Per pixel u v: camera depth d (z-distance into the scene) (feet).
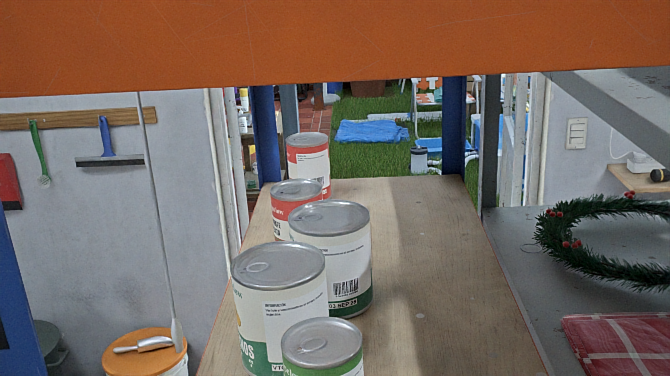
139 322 8.604
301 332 1.949
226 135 7.877
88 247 8.196
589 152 7.561
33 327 0.979
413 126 19.970
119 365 7.772
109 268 8.304
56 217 8.048
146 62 0.829
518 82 7.801
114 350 7.858
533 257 3.438
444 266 2.920
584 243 3.554
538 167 7.871
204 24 0.809
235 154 8.230
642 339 2.654
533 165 7.863
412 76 0.828
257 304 2.113
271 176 4.034
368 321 2.545
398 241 3.177
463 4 0.793
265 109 3.873
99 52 0.826
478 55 0.816
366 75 0.829
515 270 3.321
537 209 4.002
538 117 7.636
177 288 8.392
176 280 8.347
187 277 8.326
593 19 0.796
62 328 8.669
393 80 25.822
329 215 2.593
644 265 3.297
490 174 3.995
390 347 2.380
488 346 2.353
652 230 3.654
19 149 7.720
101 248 8.197
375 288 2.775
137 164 7.581
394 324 2.516
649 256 3.380
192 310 8.513
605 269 3.069
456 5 0.793
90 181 7.854
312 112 22.866
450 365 2.264
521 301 3.060
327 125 21.238
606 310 2.941
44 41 0.822
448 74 0.826
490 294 2.680
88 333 8.690
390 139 18.765
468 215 3.414
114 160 7.571
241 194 8.440
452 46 0.812
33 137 7.477
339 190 3.840
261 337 2.161
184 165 7.746
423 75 0.827
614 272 3.055
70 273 8.346
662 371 2.474
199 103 7.453
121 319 8.593
